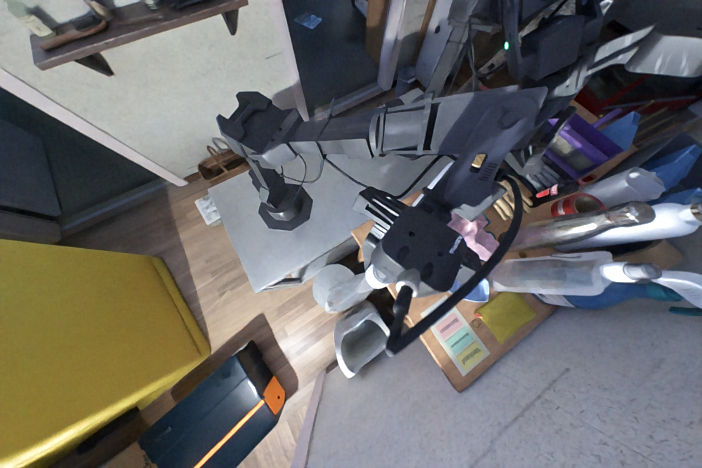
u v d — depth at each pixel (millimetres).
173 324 1030
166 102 1009
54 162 1501
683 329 327
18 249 727
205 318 1177
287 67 1164
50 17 658
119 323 833
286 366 1103
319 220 674
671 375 286
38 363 589
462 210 144
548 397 353
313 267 1131
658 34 139
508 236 89
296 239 652
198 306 1197
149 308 982
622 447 253
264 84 1181
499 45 1590
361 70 1864
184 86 994
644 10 1868
